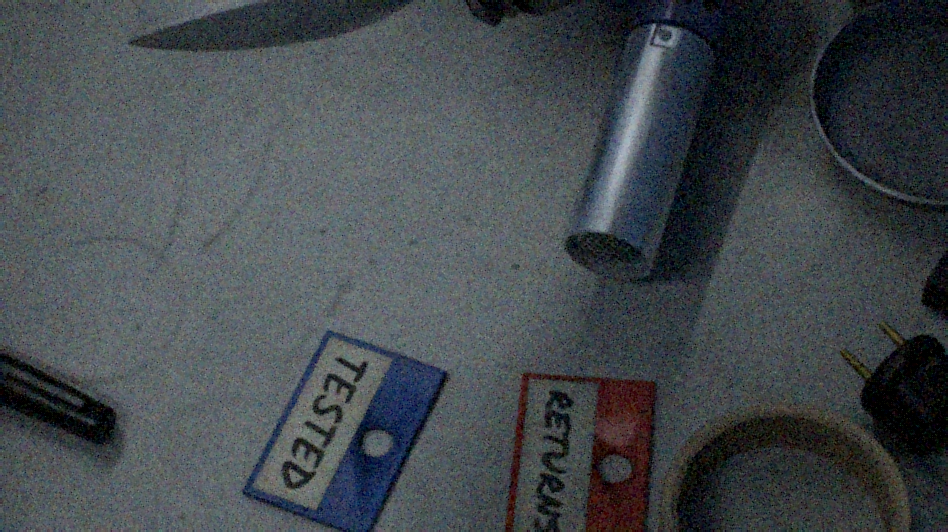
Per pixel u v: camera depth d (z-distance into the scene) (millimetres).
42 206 973
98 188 976
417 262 952
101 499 903
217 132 989
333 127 988
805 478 896
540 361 926
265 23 692
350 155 980
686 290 941
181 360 933
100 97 1000
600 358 926
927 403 872
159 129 991
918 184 953
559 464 899
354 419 913
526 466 899
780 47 1000
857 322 930
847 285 939
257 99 997
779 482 896
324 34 711
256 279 951
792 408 885
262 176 976
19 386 909
